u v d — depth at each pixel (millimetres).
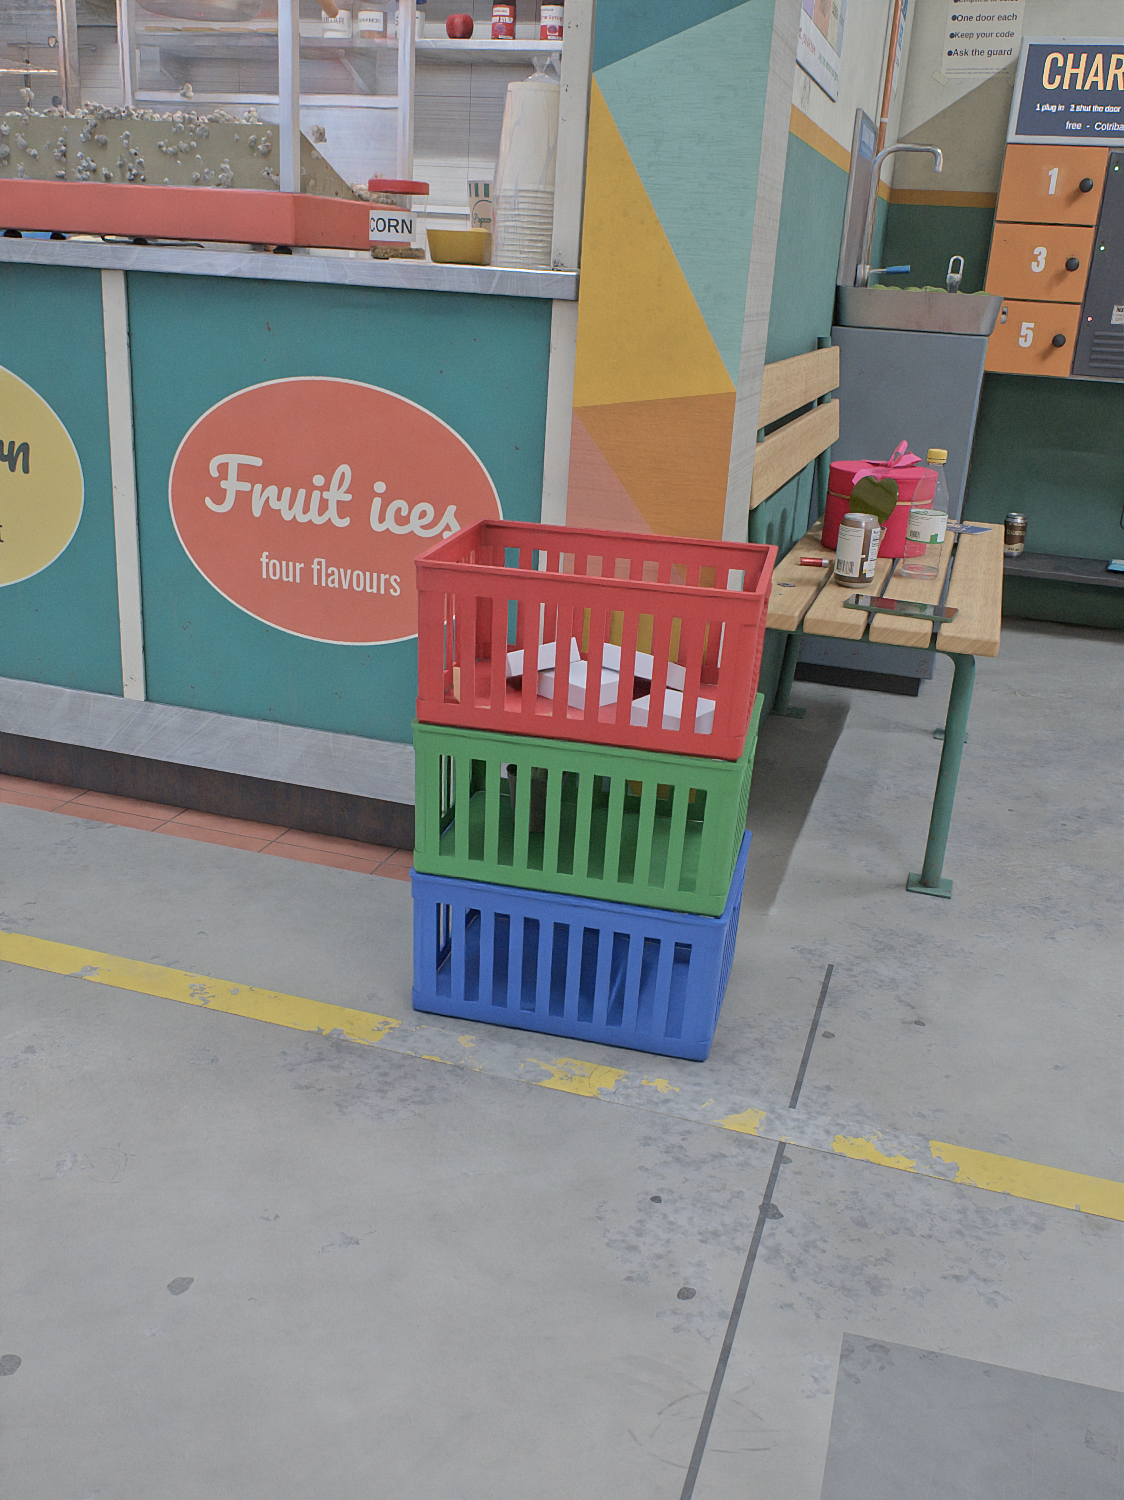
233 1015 1738
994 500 4058
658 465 1812
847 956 1986
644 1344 1245
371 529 2058
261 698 2212
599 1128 1554
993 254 3588
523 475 1959
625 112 1688
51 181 2070
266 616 2161
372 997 1799
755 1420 1170
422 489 2012
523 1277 1318
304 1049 1673
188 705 2260
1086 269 3532
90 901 2014
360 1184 1436
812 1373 1224
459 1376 1197
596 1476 1106
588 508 1860
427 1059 1668
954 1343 1268
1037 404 3941
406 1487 1086
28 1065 1607
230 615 2182
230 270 1968
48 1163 1440
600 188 1725
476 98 4158
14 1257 1305
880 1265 1364
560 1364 1217
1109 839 2474
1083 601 4068
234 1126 1519
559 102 1792
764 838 2386
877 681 3285
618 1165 1492
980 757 2868
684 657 1832
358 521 2060
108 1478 1078
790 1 1690
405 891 2106
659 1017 1684
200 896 2050
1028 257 3564
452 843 1780
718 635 1813
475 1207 1412
